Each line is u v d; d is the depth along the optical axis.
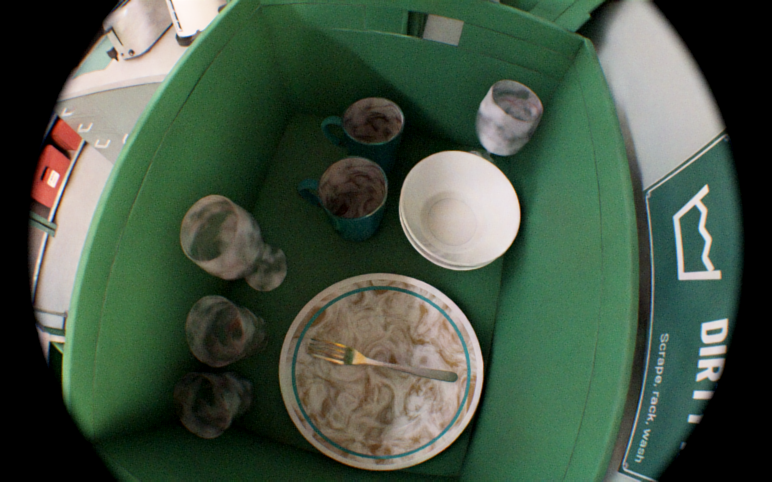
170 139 0.221
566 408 0.182
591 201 0.219
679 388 0.153
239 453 0.265
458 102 0.387
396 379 0.364
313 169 0.455
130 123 0.817
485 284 0.413
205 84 0.243
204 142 0.275
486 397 0.346
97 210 0.156
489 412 0.321
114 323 0.182
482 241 0.394
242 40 0.271
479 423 0.338
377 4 0.262
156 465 0.163
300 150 0.464
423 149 0.470
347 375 0.363
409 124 0.460
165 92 0.192
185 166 0.255
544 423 0.203
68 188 1.422
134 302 0.209
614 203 0.184
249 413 0.351
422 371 0.356
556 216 0.282
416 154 0.467
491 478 0.247
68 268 1.253
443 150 0.471
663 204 0.230
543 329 0.260
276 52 0.350
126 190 0.181
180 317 0.289
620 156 0.181
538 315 0.278
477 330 0.395
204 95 0.248
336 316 0.379
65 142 1.241
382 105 0.394
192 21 0.505
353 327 0.381
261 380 0.366
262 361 0.374
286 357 0.351
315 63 0.365
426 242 0.377
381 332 0.380
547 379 0.225
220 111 0.285
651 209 0.251
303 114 0.484
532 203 0.352
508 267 0.395
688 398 0.137
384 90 0.398
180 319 0.289
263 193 0.441
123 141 0.892
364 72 0.370
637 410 0.198
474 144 0.467
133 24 0.458
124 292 0.195
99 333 0.162
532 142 0.377
